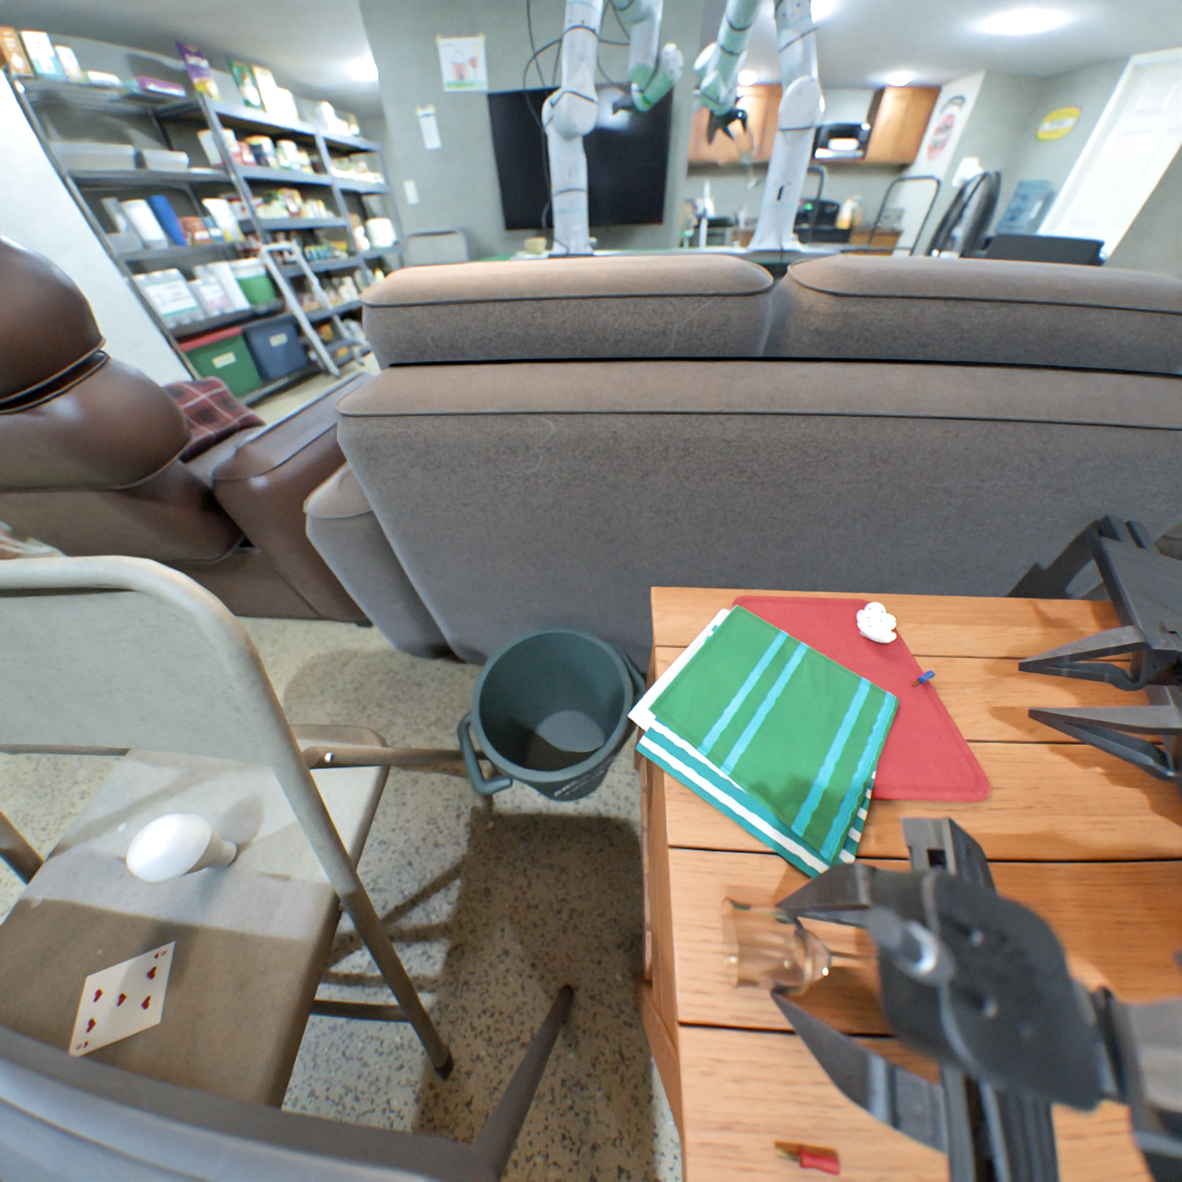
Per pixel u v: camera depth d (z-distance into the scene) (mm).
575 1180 450
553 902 674
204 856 332
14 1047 130
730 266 471
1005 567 560
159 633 250
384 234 4058
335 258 3365
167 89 1849
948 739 301
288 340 2902
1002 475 451
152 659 261
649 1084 513
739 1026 204
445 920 657
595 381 470
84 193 1828
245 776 435
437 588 699
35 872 361
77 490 618
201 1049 274
